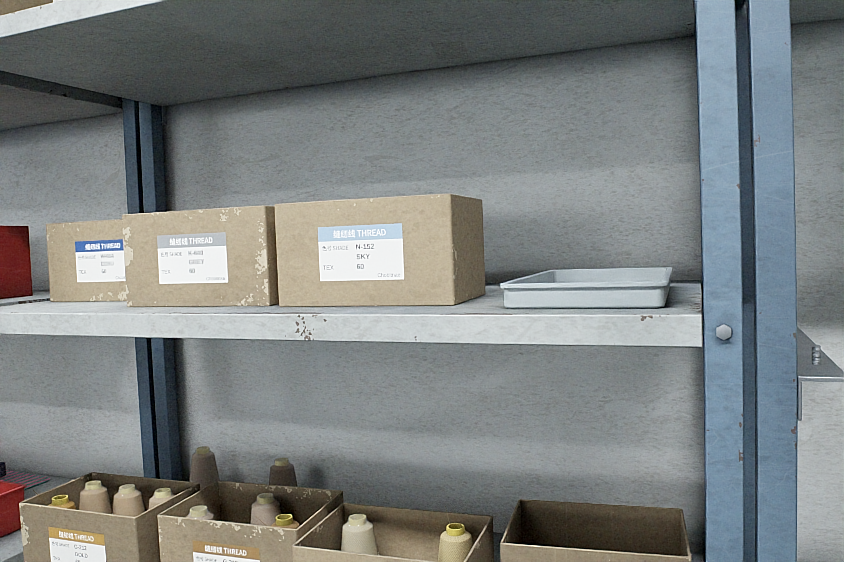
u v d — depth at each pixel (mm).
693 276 1011
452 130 1130
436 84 1136
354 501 1235
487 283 1099
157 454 1351
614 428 1064
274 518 988
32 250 1487
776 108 549
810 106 943
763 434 566
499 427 1130
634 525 904
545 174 1080
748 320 949
